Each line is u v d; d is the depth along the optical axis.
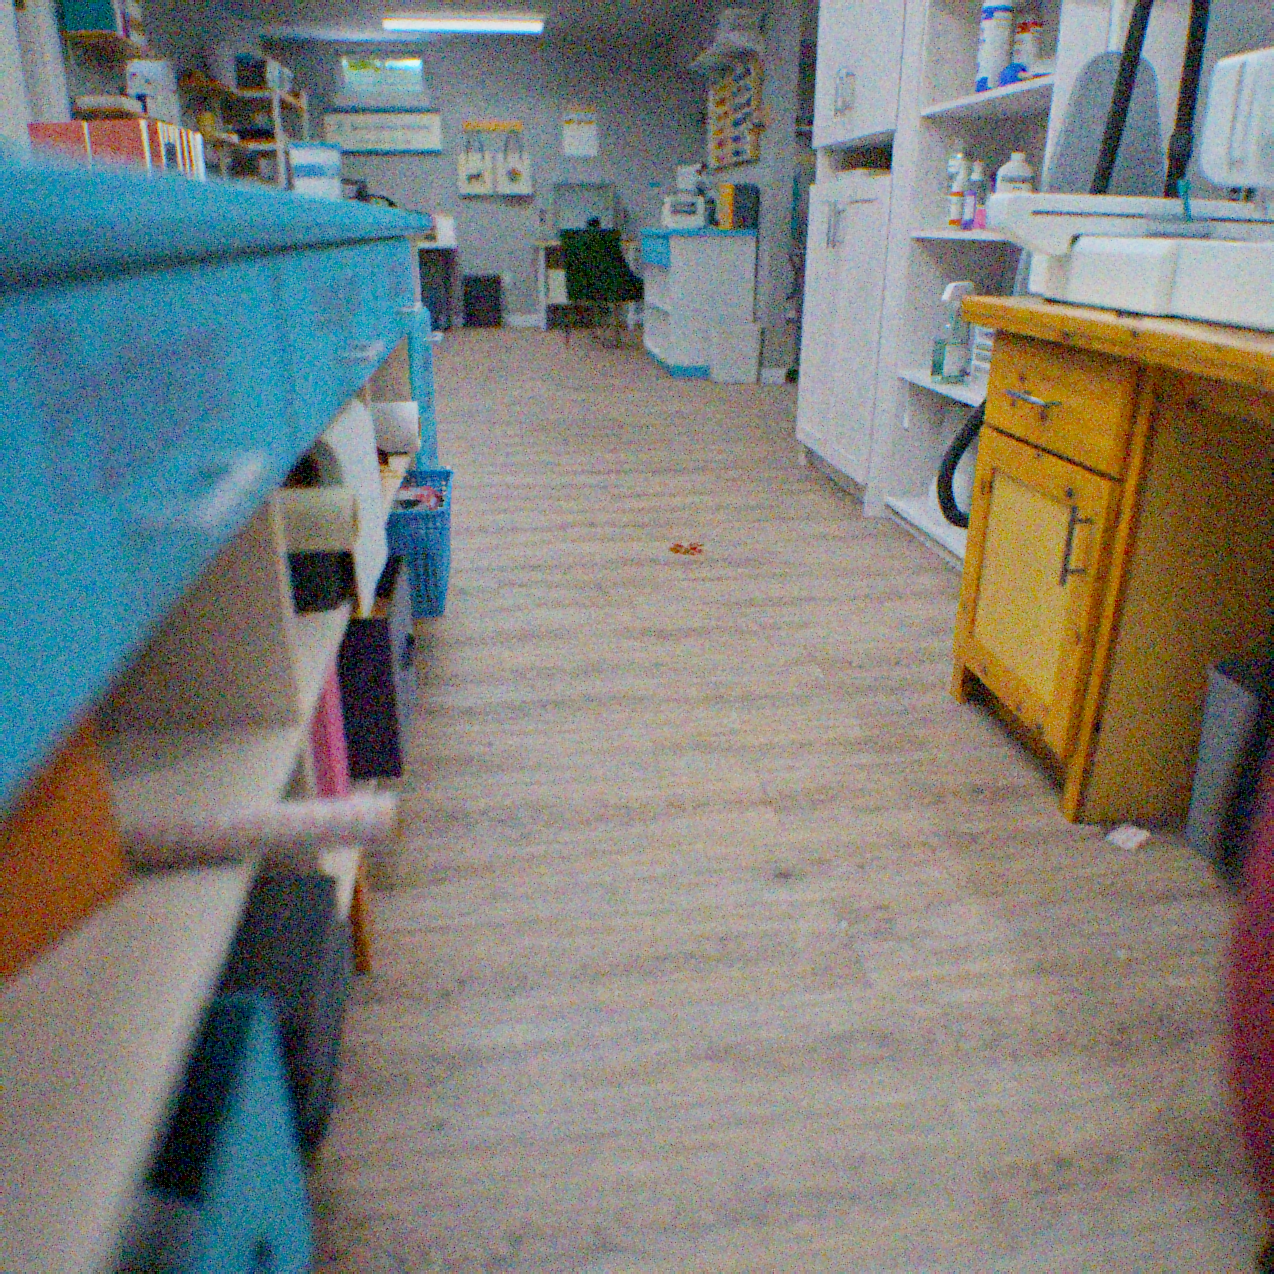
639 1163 1.002
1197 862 1.484
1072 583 1.517
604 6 7.215
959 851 1.515
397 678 1.389
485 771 1.733
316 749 1.242
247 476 0.566
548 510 3.308
